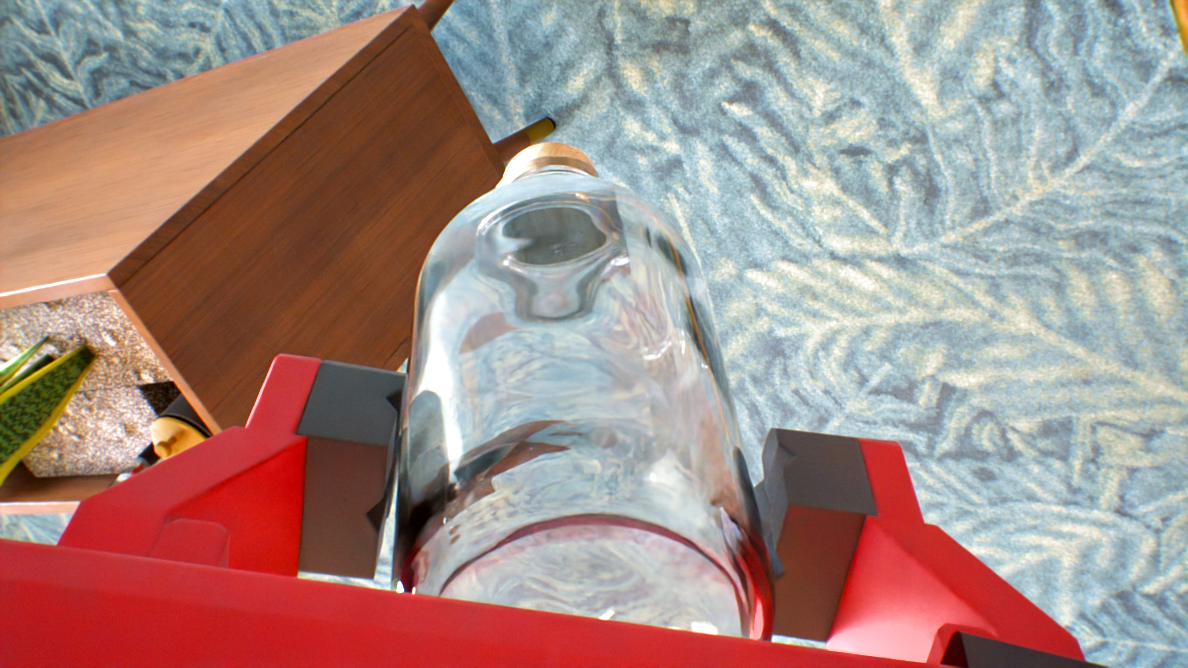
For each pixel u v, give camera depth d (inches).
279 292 57.14
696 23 66.80
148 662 4.00
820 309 74.37
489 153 67.85
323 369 6.09
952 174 65.51
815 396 78.52
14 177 74.47
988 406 73.23
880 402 76.55
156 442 57.47
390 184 62.55
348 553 5.95
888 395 75.96
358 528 5.88
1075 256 65.23
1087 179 62.49
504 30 72.42
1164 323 65.28
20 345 61.25
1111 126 60.40
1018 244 66.24
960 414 74.45
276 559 5.78
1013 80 61.16
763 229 72.76
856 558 5.86
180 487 5.18
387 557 111.00
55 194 66.27
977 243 67.26
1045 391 70.92
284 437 5.61
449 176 65.54
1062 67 59.75
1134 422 69.58
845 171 68.16
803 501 5.81
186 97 71.01
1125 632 78.89
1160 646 78.32
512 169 8.69
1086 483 73.43
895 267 70.39
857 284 72.18
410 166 63.63
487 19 72.48
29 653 3.96
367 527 5.88
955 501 78.61
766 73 66.75
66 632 4.04
